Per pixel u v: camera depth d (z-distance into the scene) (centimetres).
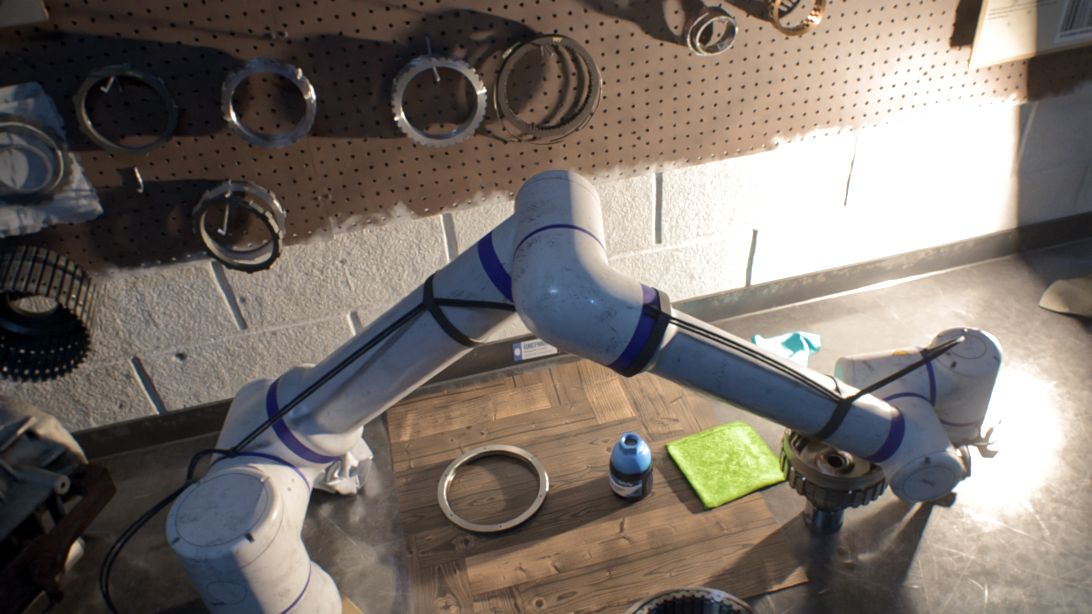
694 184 164.7
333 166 140.8
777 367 105.7
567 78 141.7
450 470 156.3
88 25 118.8
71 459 141.5
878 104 160.4
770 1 141.1
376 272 159.0
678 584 136.8
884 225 183.6
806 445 139.0
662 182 162.6
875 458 117.1
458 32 132.9
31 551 127.2
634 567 139.9
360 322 165.0
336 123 136.5
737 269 180.6
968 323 180.6
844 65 153.4
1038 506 143.6
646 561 140.6
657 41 141.7
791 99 155.0
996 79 164.2
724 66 147.6
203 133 132.1
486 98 137.0
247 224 143.2
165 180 135.1
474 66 136.5
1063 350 172.2
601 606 134.8
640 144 152.8
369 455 162.2
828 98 156.8
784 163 167.1
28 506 128.9
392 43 131.1
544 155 149.4
